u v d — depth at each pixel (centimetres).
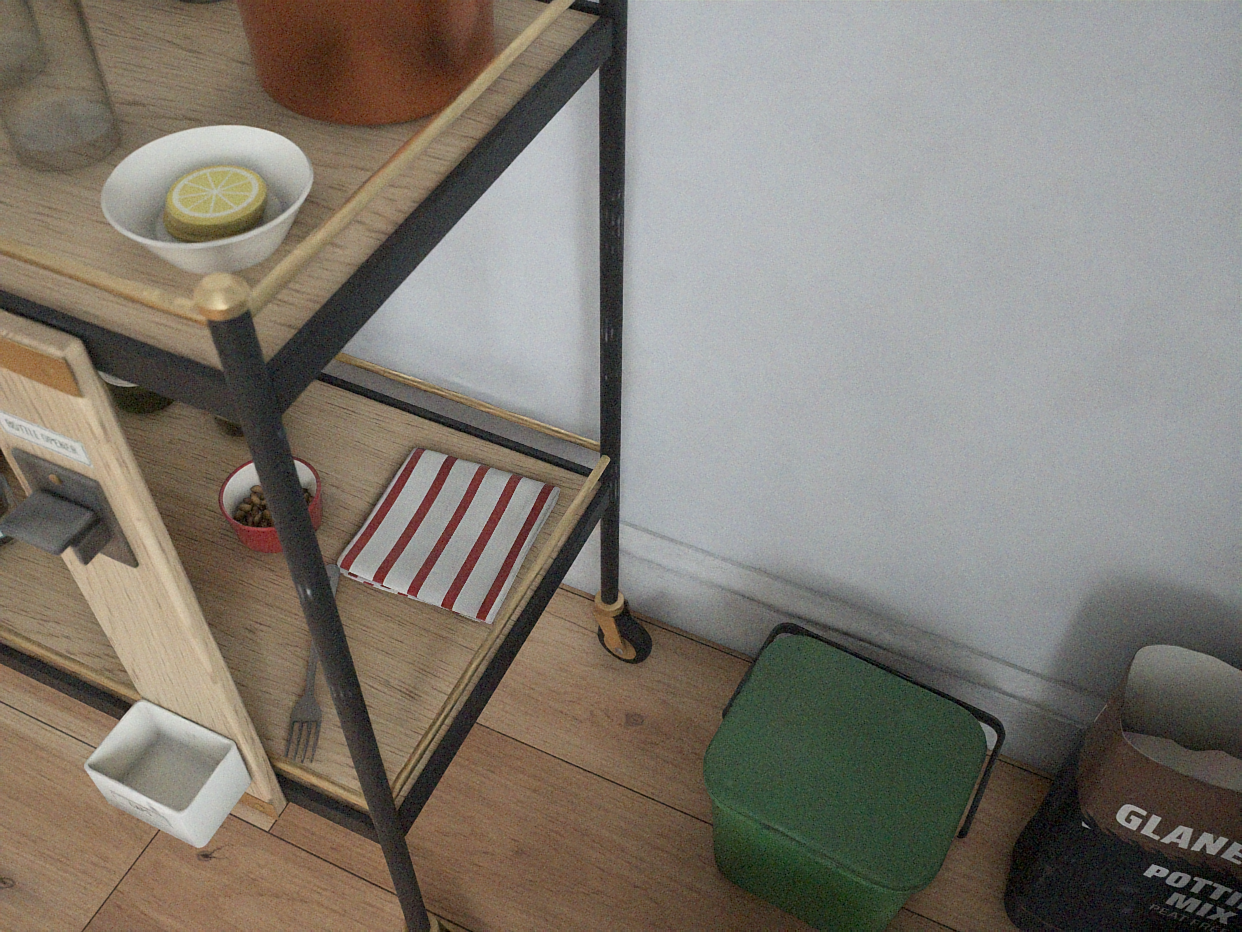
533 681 132.1
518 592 99.1
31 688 130.6
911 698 108.3
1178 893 98.0
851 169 87.4
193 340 56.9
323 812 91.9
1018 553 107.5
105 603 76.0
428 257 113.9
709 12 83.5
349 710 74.3
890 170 86.0
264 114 69.9
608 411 105.0
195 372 54.9
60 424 60.8
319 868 117.7
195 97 71.0
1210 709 97.9
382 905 115.3
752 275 98.3
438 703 97.3
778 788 102.3
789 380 104.8
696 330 105.4
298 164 61.6
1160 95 74.2
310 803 91.7
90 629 101.6
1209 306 82.7
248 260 59.7
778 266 96.5
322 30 64.2
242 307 49.9
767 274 97.6
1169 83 73.5
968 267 88.9
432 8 64.9
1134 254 82.4
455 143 68.2
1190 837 92.1
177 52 74.4
